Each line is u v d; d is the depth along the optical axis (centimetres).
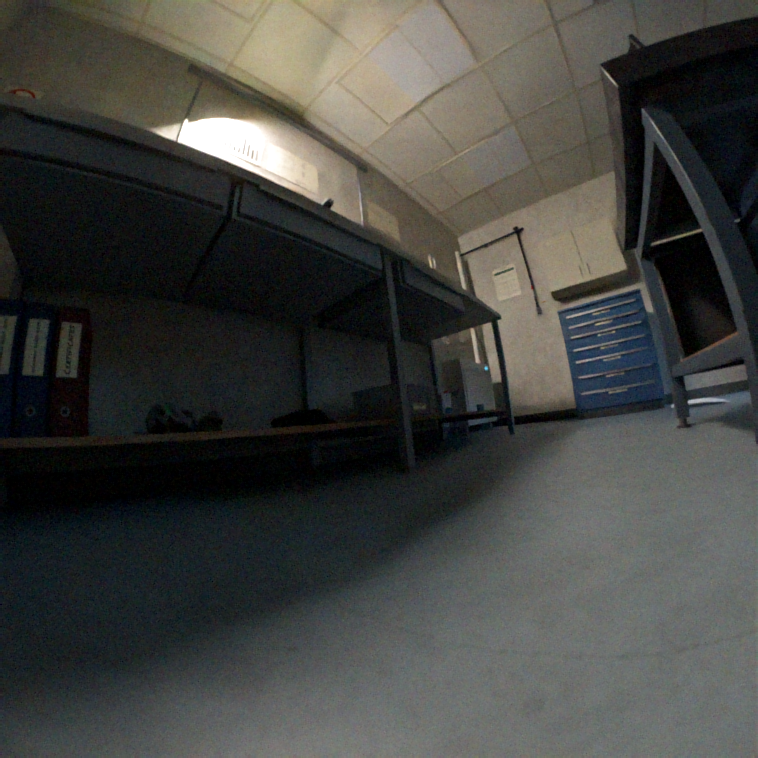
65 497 65.0
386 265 110.5
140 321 94.0
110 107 77.9
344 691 13.6
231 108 131.7
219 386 116.7
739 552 15.0
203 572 30.6
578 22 94.9
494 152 223.5
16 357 40.4
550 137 200.7
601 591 18.9
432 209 308.7
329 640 19.0
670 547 21.0
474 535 38.0
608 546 25.8
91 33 58.1
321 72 141.5
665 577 17.2
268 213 69.9
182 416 76.6
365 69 142.9
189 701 11.3
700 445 53.5
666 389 211.4
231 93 131.7
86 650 12.8
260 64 126.5
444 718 10.9
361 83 153.8
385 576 29.6
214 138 122.7
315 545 40.5
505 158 230.3
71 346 51.2
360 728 10.7
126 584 24.8
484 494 58.5
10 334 38.9
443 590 25.2
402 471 103.9
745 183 48.0
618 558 22.9
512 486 60.8
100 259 62.4
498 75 147.0
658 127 34.4
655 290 88.5
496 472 78.9
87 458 73.5
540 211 291.4
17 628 11.4
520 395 313.1
